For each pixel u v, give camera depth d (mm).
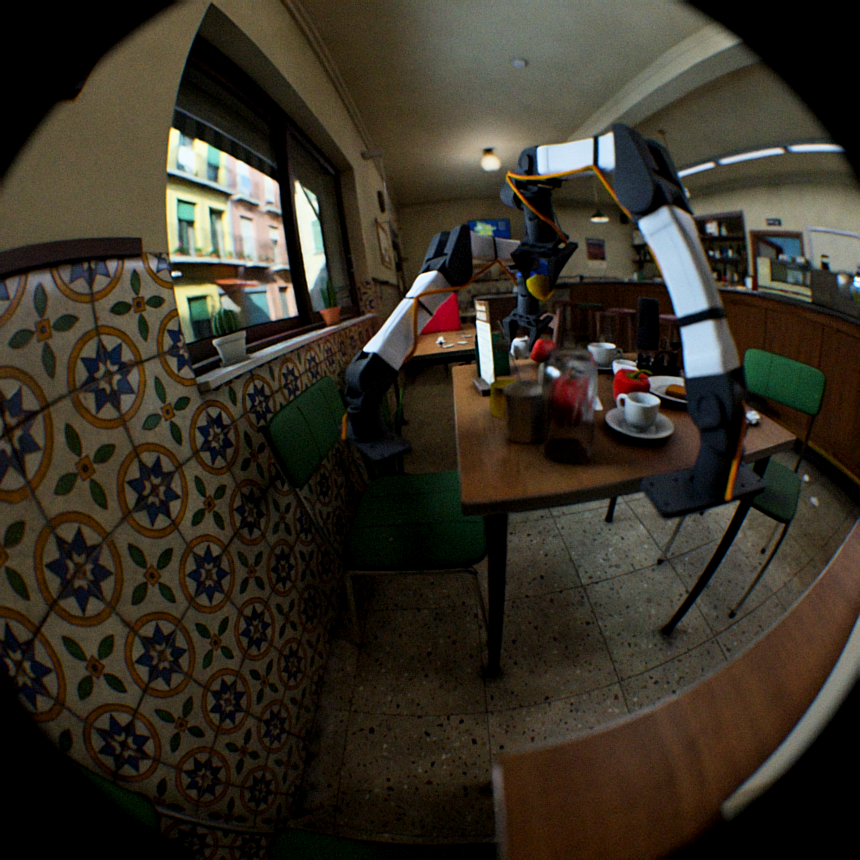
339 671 738
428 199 4660
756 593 558
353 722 572
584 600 861
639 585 840
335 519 1112
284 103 769
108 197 183
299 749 440
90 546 202
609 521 1165
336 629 894
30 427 129
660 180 197
